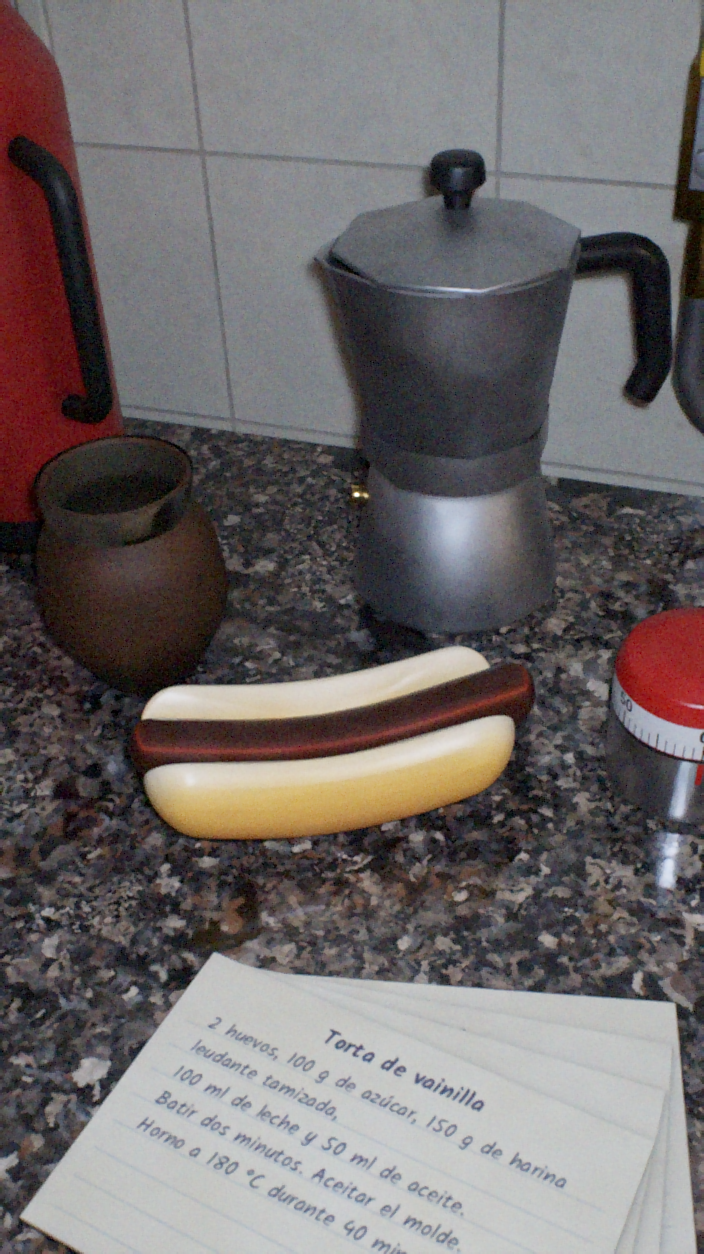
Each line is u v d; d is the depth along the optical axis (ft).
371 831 1.523
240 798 1.406
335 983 1.334
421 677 1.538
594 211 1.871
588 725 1.653
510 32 1.753
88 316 1.716
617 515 2.034
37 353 1.805
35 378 1.824
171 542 1.575
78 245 1.654
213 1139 1.183
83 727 1.690
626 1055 1.253
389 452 1.694
